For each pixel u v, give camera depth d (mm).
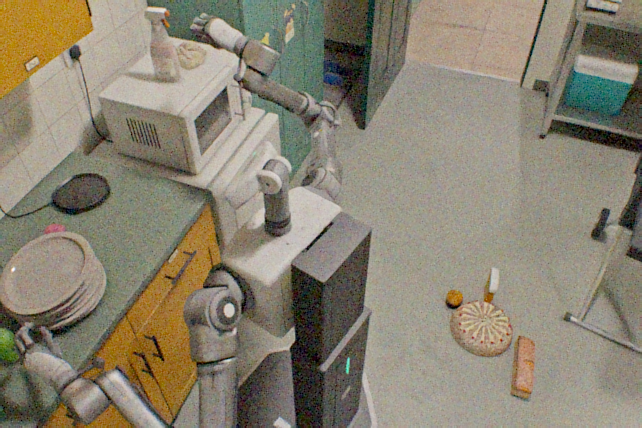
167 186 1862
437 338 2467
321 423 1598
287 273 1239
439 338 2467
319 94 3210
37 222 1736
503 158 3384
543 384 2310
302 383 1501
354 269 1262
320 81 3164
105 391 1199
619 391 2280
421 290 2657
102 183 1846
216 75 1970
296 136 3006
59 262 1479
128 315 1585
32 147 1798
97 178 1865
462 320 2464
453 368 2362
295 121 2926
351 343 1465
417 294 2640
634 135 3265
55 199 1777
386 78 3734
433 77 4053
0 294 1416
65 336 1440
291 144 2960
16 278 1463
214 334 1175
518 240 2897
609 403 2242
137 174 1905
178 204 1799
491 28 4617
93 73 1987
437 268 2756
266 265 1218
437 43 4423
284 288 1258
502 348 2397
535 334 2486
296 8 2532
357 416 1936
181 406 2231
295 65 2710
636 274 2735
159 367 1862
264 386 2022
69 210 1753
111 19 2001
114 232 1708
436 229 2949
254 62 1509
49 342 1264
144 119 1859
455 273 2734
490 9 4879
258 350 2416
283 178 1169
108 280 1574
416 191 3164
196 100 1851
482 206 3079
